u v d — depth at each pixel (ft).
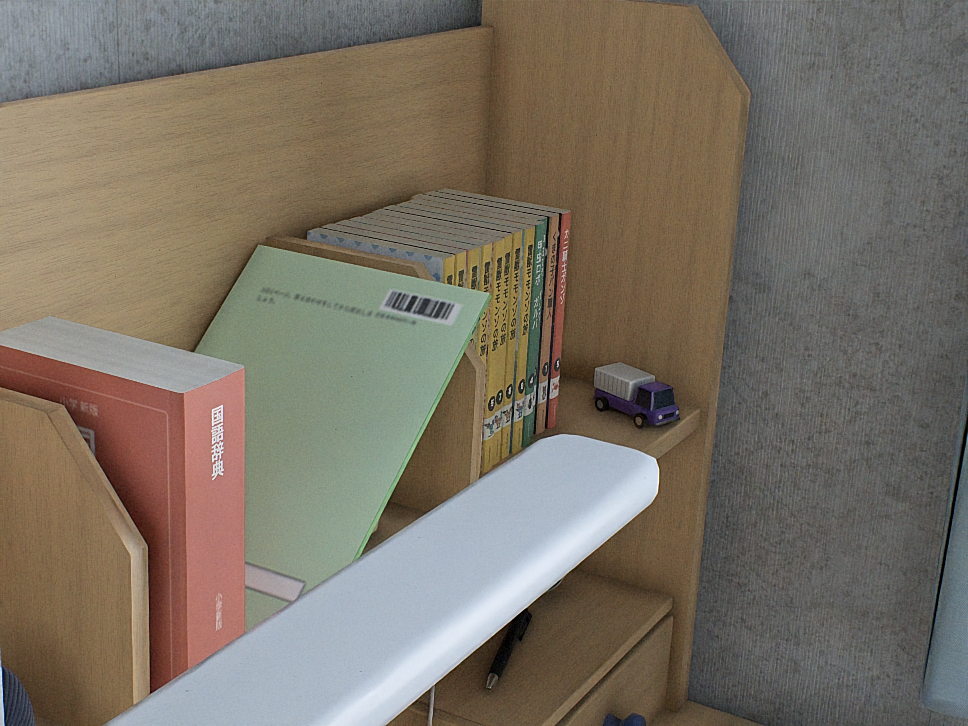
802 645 4.420
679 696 4.523
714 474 4.415
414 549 2.173
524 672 3.976
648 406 4.028
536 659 4.041
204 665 1.853
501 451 3.790
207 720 1.740
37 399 2.484
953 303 3.946
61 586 2.518
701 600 4.547
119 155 3.033
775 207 4.114
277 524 3.011
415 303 3.223
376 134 3.820
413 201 3.856
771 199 4.113
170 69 3.318
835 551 4.291
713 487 4.428
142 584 2.469
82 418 2.489
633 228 4.173
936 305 3.969
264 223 3.491
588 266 4.272
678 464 4.296
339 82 3.636
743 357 4.274
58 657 2.568
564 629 4.200
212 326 3.352
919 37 3.815
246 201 3.417
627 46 4.043
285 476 3.070
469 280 3.467
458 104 4.140
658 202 4.116
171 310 3.268
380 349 3.181
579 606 4.328
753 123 4.083
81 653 2.537
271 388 3.207
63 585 2.515
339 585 2.060
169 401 2.384
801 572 4.360
